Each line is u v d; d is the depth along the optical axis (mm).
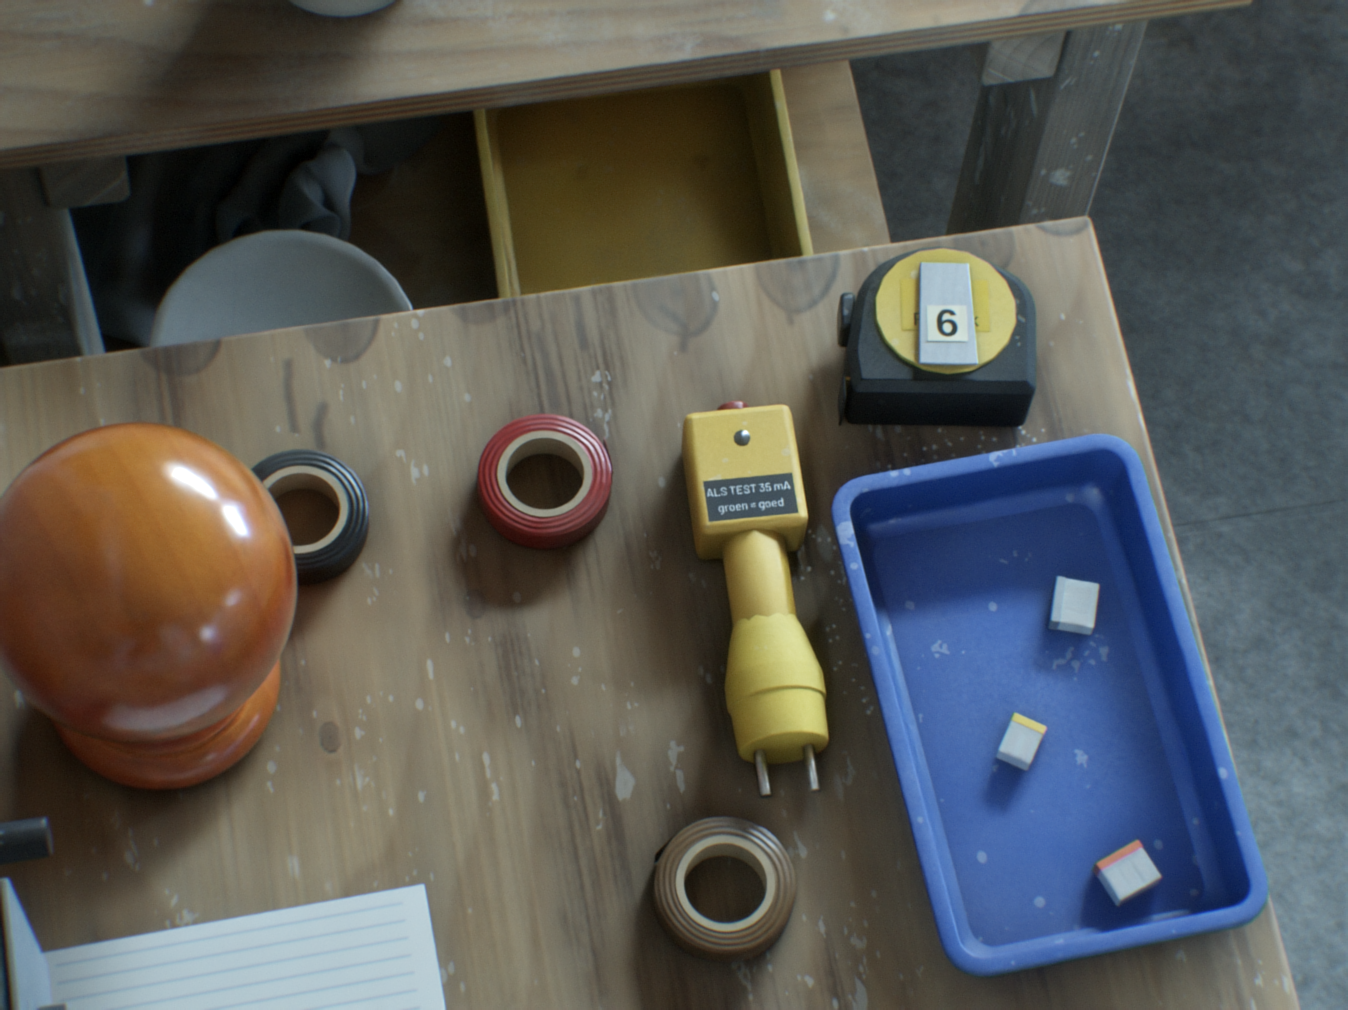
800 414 1355
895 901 1270
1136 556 1319
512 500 1316
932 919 1268
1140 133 2423
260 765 1281
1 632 1163
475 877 1266
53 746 1280
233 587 1157
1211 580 2276
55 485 1158
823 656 1311
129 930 1251
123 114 1399
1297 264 2383
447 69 1415
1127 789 1290
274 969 1246
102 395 1344
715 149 2145
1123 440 1324
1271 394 2339
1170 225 2392
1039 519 1337
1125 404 1364
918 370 1323
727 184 2134
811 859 1275
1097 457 1327
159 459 1163
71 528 1147
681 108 2156
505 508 1315
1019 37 1514
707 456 1311
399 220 2116
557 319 1368
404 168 2132
